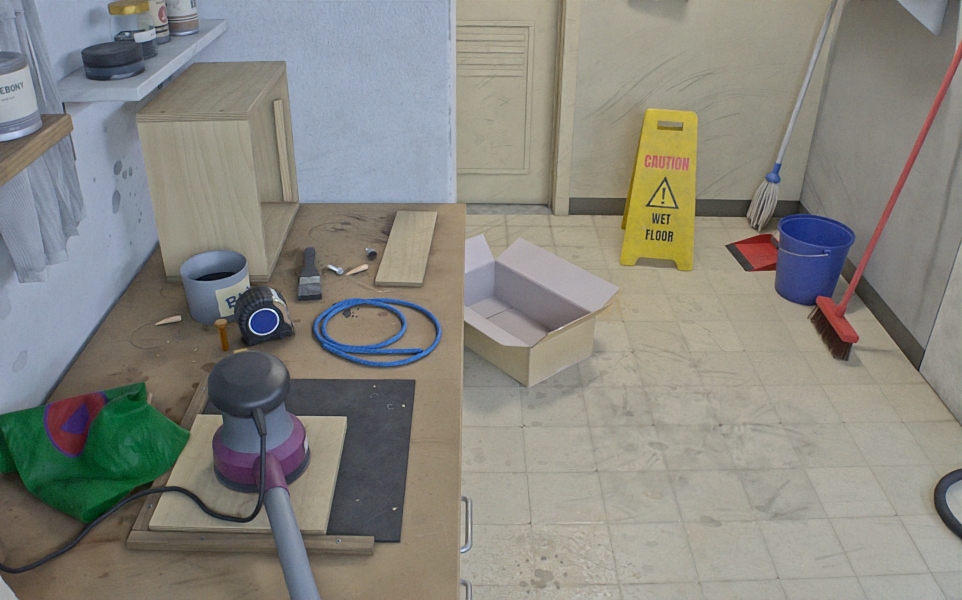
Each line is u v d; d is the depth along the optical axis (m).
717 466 2.283
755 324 2.949
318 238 1.626
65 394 1.166
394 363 1.243
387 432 1.104
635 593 1.893
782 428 2.430
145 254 1.562
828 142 3.406
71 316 1.257
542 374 2.618
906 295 2.770
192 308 1.337
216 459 0.979
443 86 1.687
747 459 2.308
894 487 2.201
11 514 0.953
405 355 1.272
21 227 0.990
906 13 2.736
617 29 3.334
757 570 1.951
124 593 0.858
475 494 2.181
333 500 0.989
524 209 3.802
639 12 3.300
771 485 2.214
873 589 1.892
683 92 3.472
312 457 1.035
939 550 1.996
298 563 0.834
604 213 3.755
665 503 2.155
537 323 2.933
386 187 1.799
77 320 1.278
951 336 2.489
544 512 2.125
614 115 3.521
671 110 3.169
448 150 1.759
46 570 0.881
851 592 1.886
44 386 1.170
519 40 3.456
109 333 1.312
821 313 2.880
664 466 2.283
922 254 2.665
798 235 3.183
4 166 0.728
